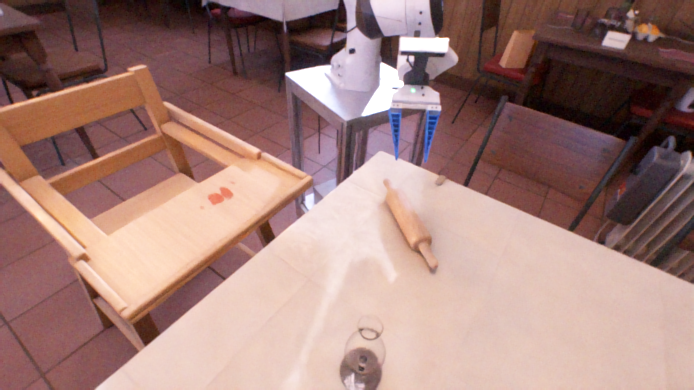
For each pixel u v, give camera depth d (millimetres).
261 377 423
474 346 471
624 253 1631
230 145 834
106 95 797
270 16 2248
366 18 663
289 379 424
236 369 429
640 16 2105
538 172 974
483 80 2868
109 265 553
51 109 721
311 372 432
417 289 536
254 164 786
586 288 557
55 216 644
